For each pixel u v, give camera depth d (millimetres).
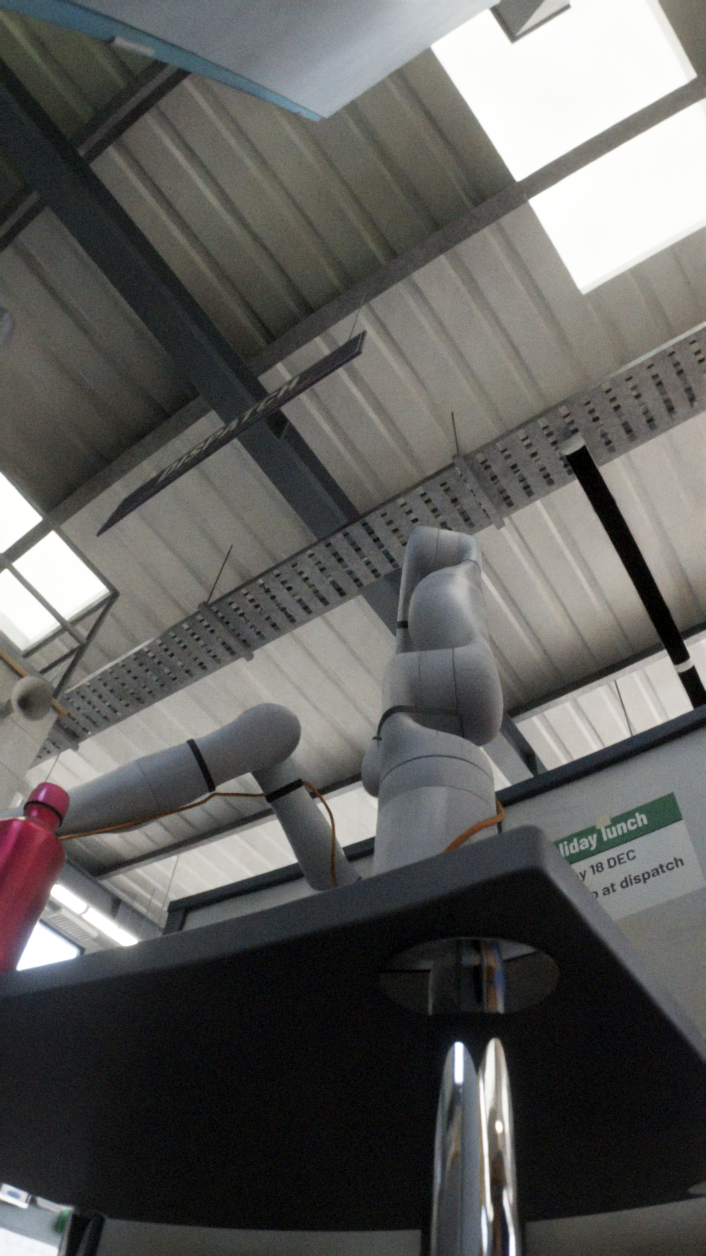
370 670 4723
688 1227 644
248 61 463
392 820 497
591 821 1215
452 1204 223
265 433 3345
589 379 3479
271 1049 403
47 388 3799
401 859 455
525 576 4177
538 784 1338
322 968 331
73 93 2915
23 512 4434
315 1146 536
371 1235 850
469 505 3114
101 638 4793
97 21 265
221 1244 952
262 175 3097
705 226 2957
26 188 3043
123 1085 490
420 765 524
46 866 677
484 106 2903
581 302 3260
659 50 2642
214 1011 377
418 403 3662
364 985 338
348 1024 369
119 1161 680
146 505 4170
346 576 3389
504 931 297
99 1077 487
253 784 5469
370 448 3831
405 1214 704
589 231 3171
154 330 3104
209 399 3273
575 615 4292
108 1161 689
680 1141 482
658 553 3988
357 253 3255
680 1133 469
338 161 3014
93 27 268
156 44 335
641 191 3024
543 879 273
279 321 3486
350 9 490
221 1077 447
